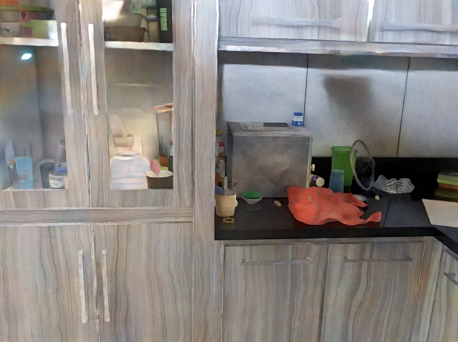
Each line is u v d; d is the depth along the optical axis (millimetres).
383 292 1729
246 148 1834
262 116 2106
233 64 2025
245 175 1865
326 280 1684
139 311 1613
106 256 1540
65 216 1489
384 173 2238
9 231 1476
